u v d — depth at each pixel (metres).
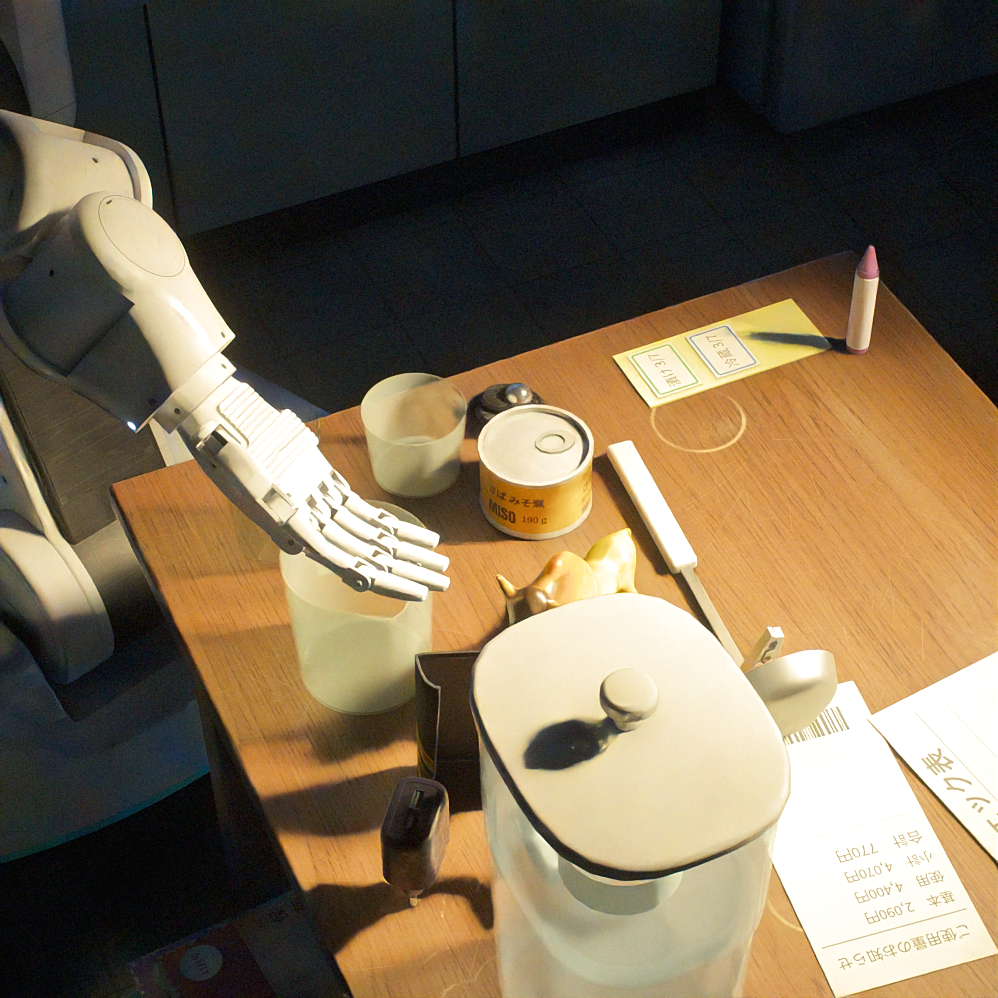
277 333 2.684
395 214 2.841
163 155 2.588
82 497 1.802
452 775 1.338
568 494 1.452
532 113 2.789
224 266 2.775
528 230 2.817
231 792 1.685
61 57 1.685
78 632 1.804
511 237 2.808
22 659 1.834
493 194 2.871
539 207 2.850
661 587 1.443
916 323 1.623
